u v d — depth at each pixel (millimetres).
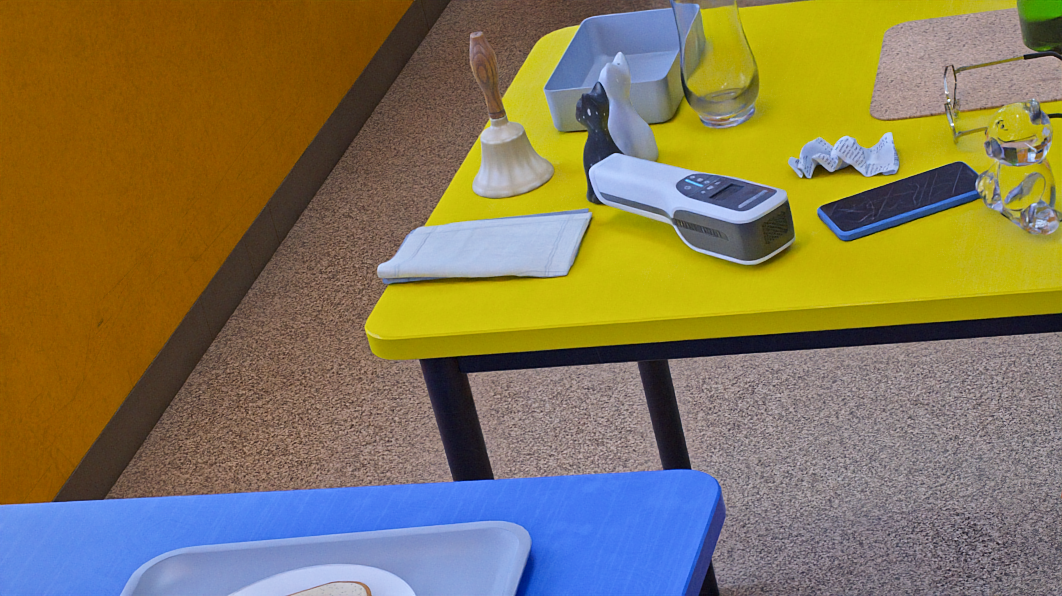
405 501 2180
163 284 4105
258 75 4489
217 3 4358
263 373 4111
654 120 2731
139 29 4089
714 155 2638
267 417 3981
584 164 2585
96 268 3906
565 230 2542
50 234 3784
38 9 3795
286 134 4580
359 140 4842
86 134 3906
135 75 4066
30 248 3727
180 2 4229
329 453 3842
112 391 3924
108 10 3997
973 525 3313
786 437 3600
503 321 2424
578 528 2085
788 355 3797
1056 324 2322
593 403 3800
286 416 3970
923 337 2361
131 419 3965
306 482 3782
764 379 3752
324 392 4011
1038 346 3662
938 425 3539
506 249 2533
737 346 2414
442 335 2430
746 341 2409
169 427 4022
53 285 3782
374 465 3782
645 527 2065
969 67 2622
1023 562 3217
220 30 4362
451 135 4768
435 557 2088
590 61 2902
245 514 2219
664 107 2723
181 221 4179
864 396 3649
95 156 3927
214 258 4281
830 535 3366
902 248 2377
